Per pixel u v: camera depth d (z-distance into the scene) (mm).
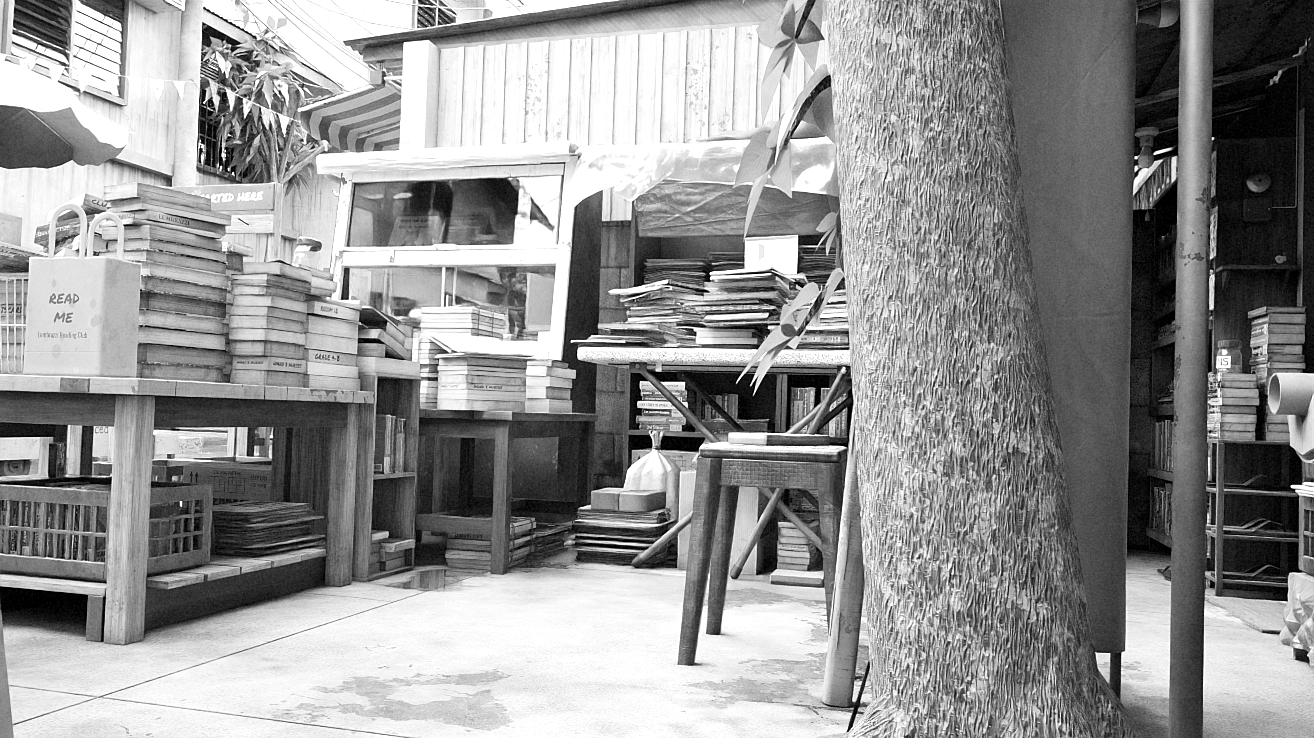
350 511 2965
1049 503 1378
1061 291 1809
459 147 5606
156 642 2190
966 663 1324
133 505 2168
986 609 1328
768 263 3795
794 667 2153
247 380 2578
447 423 3317
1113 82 1821
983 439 1375
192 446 10033
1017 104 1819
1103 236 1812
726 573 2435
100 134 5724
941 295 1420
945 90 1489
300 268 2669
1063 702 1289
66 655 2056
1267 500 3412
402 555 3264
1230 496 3442
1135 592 3300
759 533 3272
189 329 2487
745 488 3419
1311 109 3378
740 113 5198
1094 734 1331
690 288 3866
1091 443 1803
